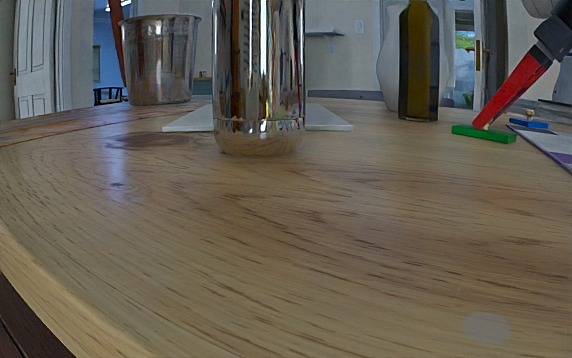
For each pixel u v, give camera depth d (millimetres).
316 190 189
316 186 195
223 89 250
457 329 78
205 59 3730
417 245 125
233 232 138
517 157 273
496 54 2295
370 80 2895
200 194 182
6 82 2459
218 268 111
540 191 181
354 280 104
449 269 107
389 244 127
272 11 229
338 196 179
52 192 181
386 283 102
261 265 114
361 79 2933
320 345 77
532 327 73
